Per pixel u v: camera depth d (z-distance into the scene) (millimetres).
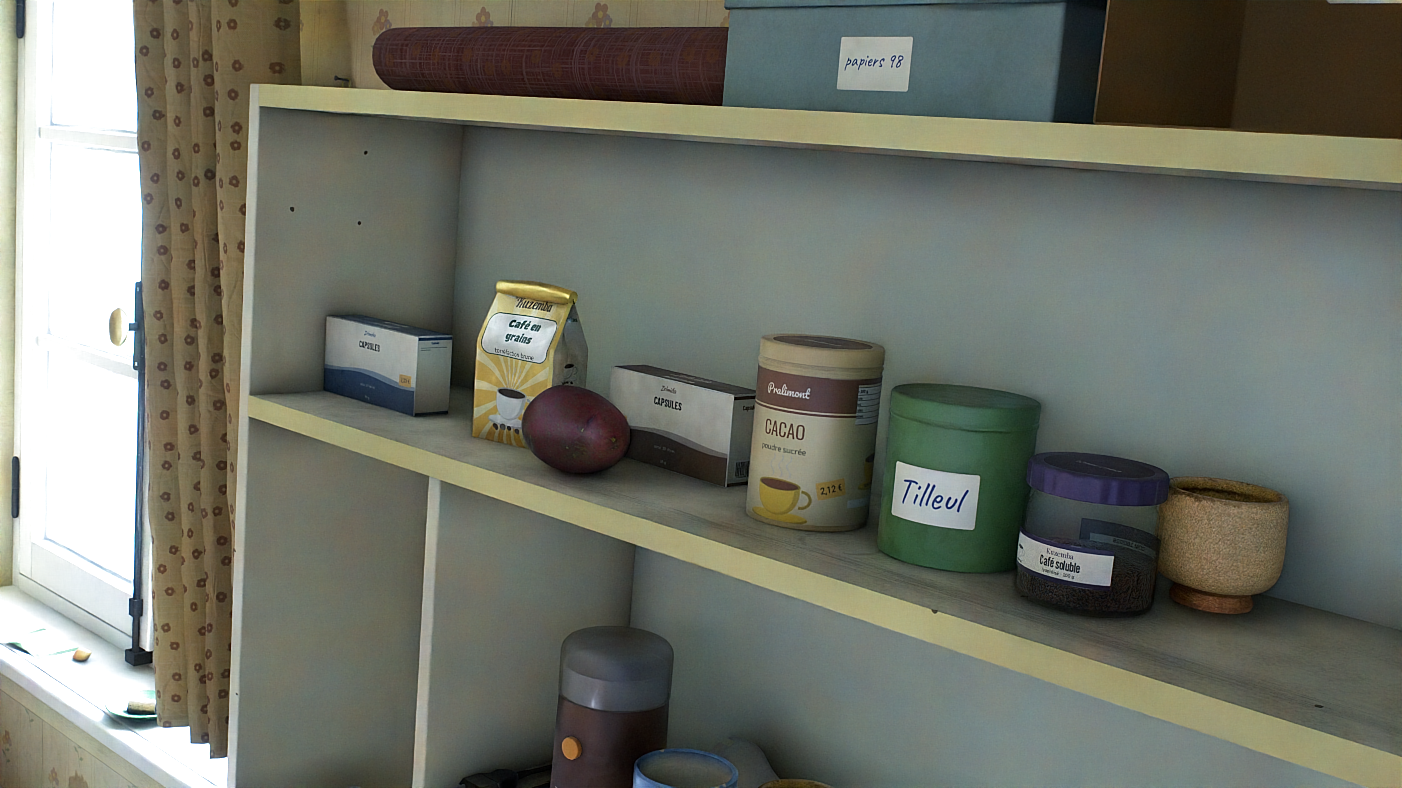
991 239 1136
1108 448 1080
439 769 1290
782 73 1042
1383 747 735
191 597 1861
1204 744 1043
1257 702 786
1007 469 993
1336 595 975
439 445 1271
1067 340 1097
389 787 1636
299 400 1426
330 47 1739
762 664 1320
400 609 1607
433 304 1572
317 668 1542
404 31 1451
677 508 1114
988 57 919
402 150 1512
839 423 1065
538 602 1341
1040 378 1114
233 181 1668
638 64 1222
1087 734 1105
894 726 1225
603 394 1440
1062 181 1092
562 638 1370
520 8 1508
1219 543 930
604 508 1100
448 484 1245
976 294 1148
